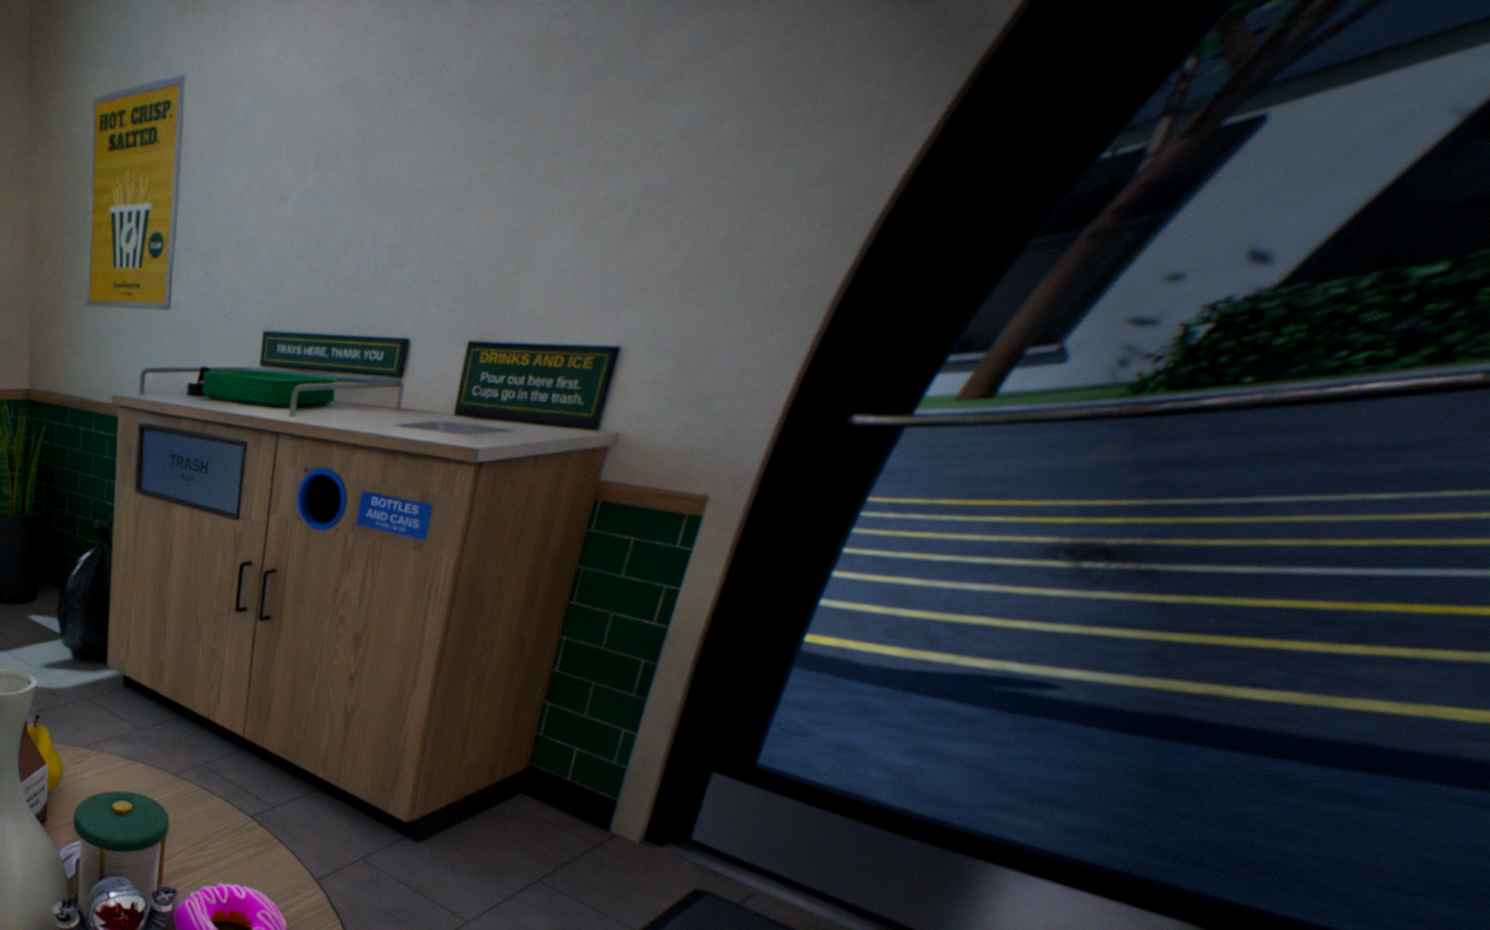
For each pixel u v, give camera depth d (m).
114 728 2.998
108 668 3.503
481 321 2.550
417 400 2.746
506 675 2.412
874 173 1.960
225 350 3.321
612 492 2.346
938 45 1.917
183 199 3.352
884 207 1.955
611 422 2.336
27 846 0.760
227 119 3.127
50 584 4.548
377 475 2.210
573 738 2.557
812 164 2.012
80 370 4.031
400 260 2.710
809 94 2.014
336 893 2.196
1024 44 1.890
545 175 2.365
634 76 2.207
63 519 4.347
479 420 2.526
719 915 2.196
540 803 2.661
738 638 2.285
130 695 3.264
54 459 4.311
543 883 2.284
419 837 2.418
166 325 3.542
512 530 2.192
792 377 2.060
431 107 2.566
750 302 2.094
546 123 2.349
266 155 3.025
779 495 2.134
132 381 3.764
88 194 3.768
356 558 2.304
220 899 0.862
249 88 3.034
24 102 3.948
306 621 2.475
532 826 2.538
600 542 2.401
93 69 3.609
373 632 2.306
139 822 0.772
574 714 2.542
